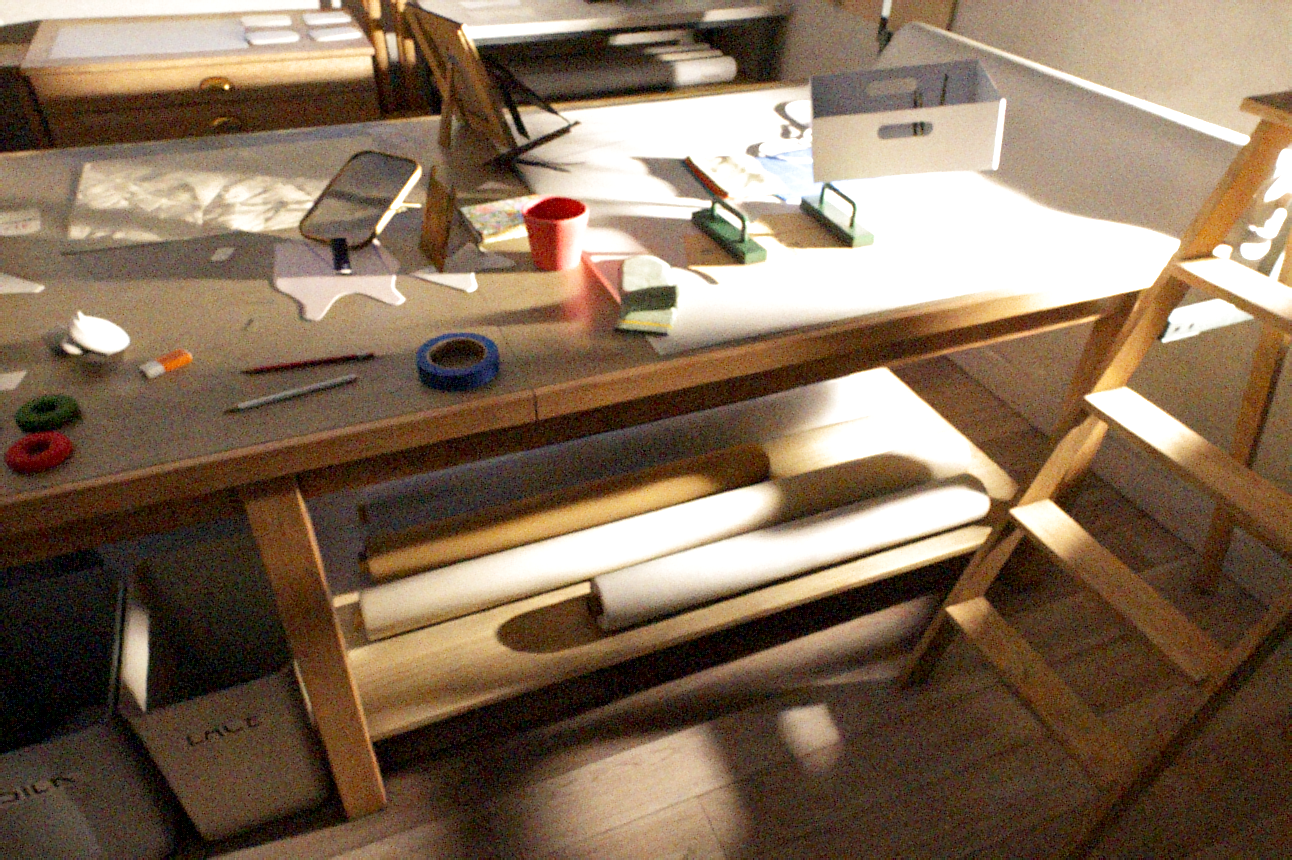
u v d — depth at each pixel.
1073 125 1.896
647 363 1.252
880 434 2.295
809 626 2.033
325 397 1.167
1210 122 2.009
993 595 2.123
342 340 1.282
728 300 1.404
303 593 1.289
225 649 1.793
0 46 3.008
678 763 1.747
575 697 1.863
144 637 1.551
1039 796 1.713
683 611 1.798
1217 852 1.638
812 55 3.363
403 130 2.007
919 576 2.167
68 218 1.586
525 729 1.800
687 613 1.794
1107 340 1.739
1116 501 2.410
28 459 1.029
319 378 1.202
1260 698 1.910
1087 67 2.269
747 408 2.186
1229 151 1.646
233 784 1.530
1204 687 1.359
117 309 1.336
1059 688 1.623
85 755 1.359
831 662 1.952
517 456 2.013
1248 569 2.141
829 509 2.012
